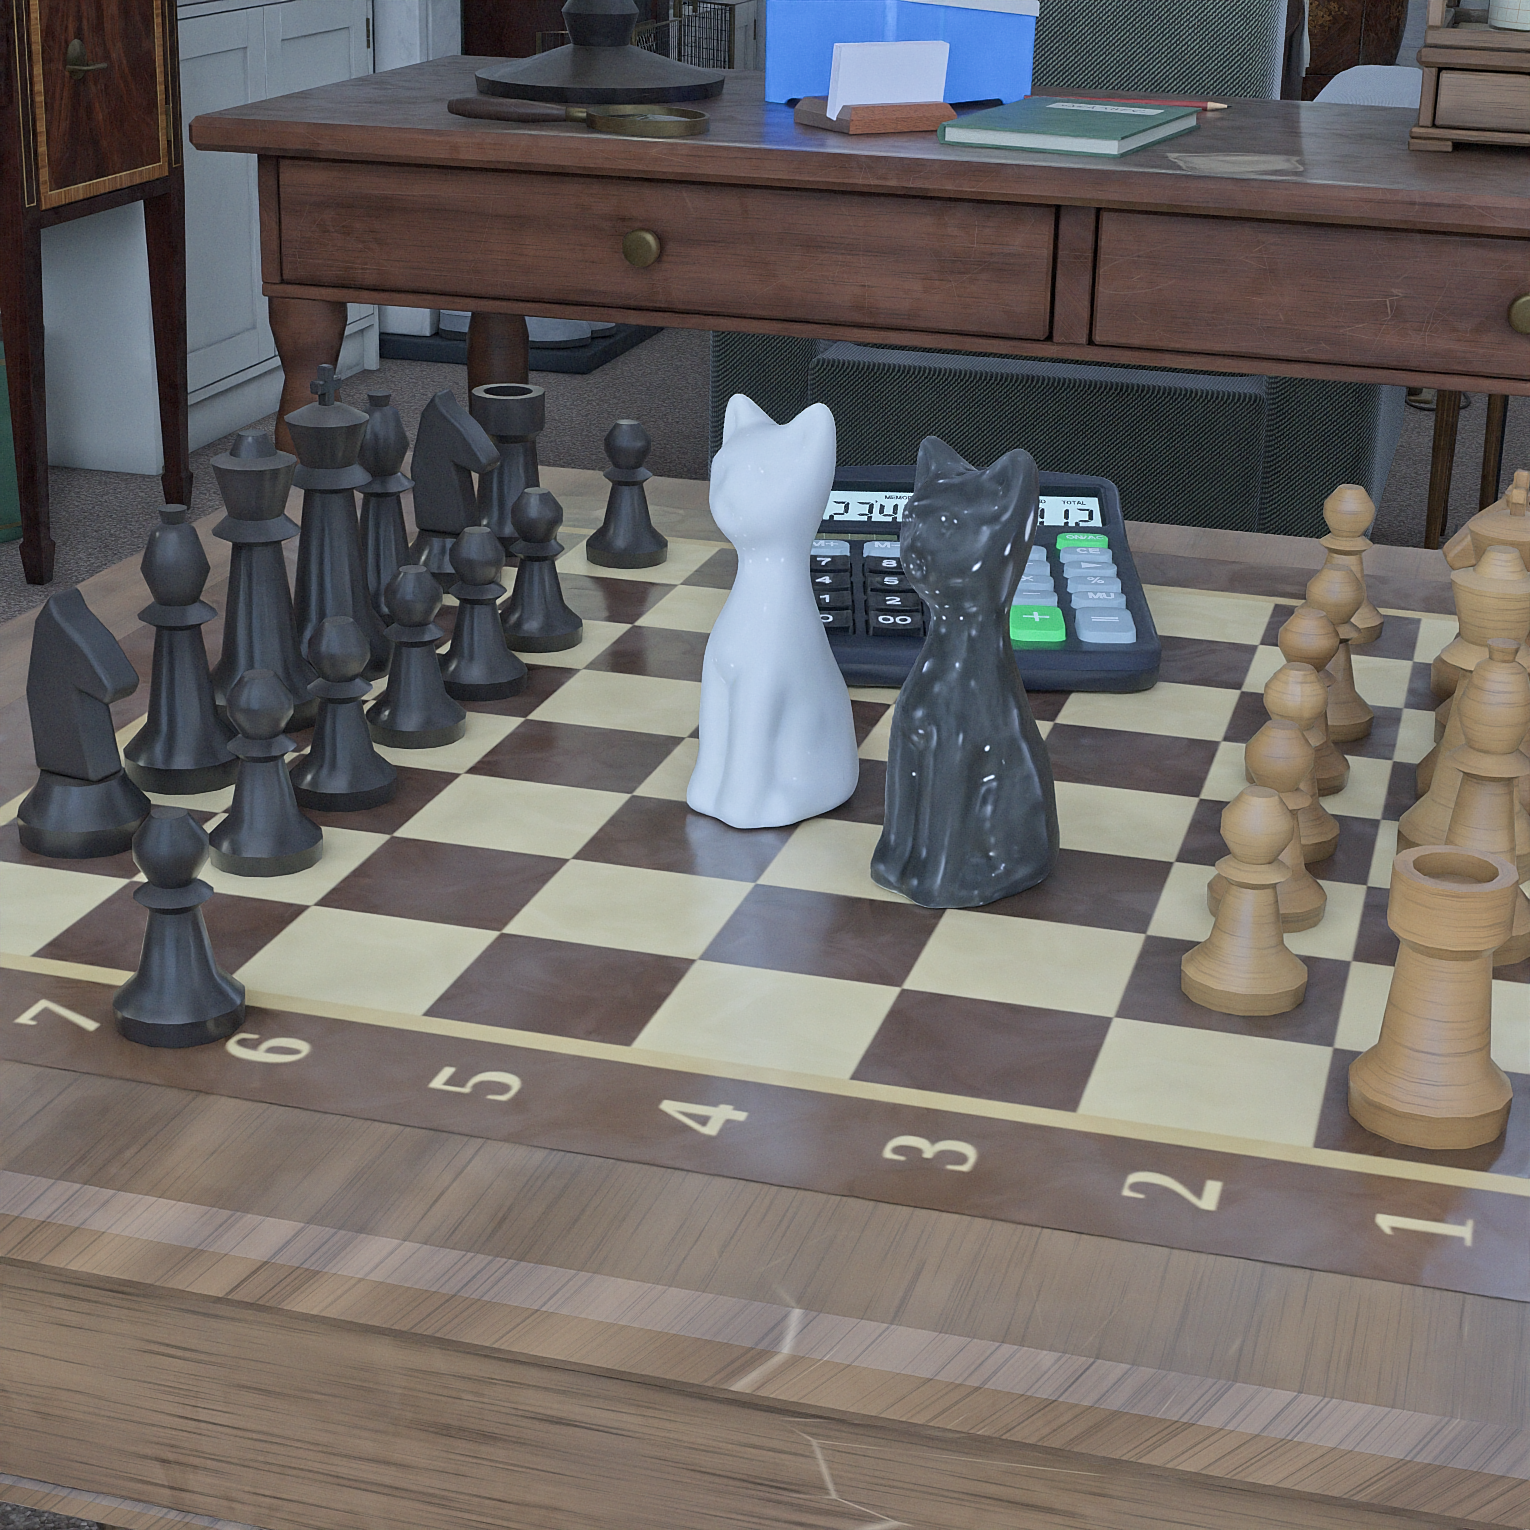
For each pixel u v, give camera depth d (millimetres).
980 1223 538
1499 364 1747
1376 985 647
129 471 3937
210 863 702
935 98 1937
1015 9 2064
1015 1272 521
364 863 705
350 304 4505
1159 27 3043
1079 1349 495
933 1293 513
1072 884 702
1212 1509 535
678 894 690
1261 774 670
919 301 1839
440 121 1913
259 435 779
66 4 3270
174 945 601
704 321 1889
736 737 728
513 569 963
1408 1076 572
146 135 3497
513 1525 585
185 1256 535
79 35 3308
